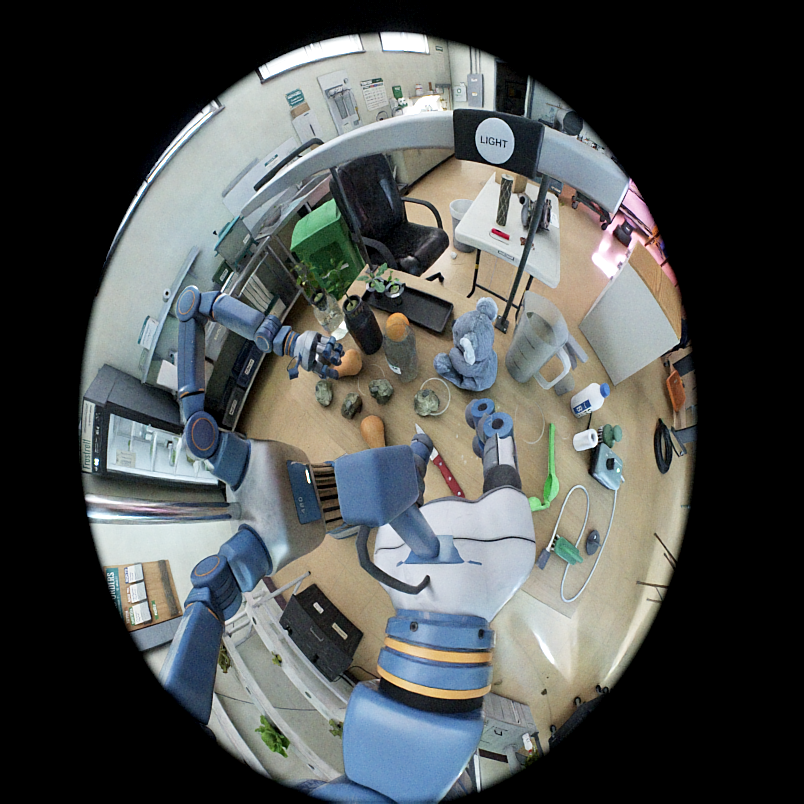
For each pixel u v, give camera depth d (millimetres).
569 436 372
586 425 354
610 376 855
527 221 559
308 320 1876
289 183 143
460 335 368
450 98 1389
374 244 901
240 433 1757
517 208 641
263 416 1797
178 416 1024
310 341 419
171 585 491
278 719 297
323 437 1511
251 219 1128
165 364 790
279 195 1206
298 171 123
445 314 549
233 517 398
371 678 954
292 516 468
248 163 714
